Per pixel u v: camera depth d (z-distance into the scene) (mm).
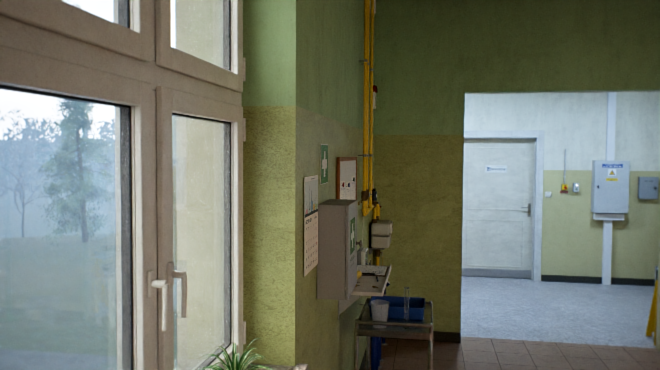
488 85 5413
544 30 5306
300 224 2388
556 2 5278
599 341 5649
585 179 8139
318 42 2718
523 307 6878
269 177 2301
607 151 8015
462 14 5422
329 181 3079
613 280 8135
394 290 5657
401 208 5606
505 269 8501
